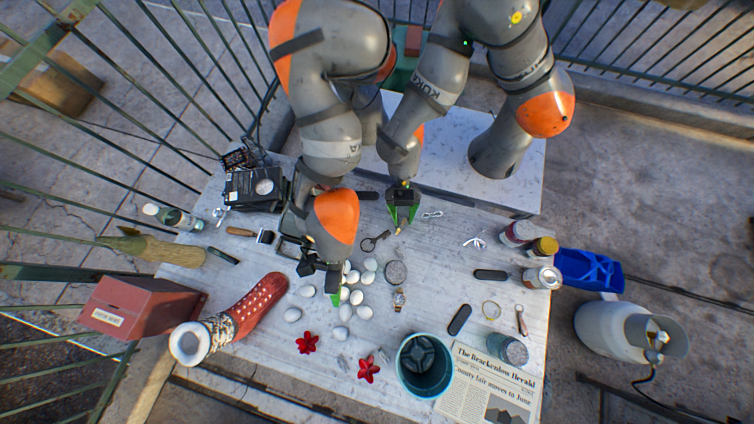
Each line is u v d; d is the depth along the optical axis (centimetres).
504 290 91.4
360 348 85.3
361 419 142.9
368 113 102.6
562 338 156.4
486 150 104.3
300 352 78.6
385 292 91.1
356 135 54.6
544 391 128.3
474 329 87.2
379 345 85.6
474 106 213.3
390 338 86.3
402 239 97.4
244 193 91.7
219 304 89.6
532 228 85.4
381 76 82.4
